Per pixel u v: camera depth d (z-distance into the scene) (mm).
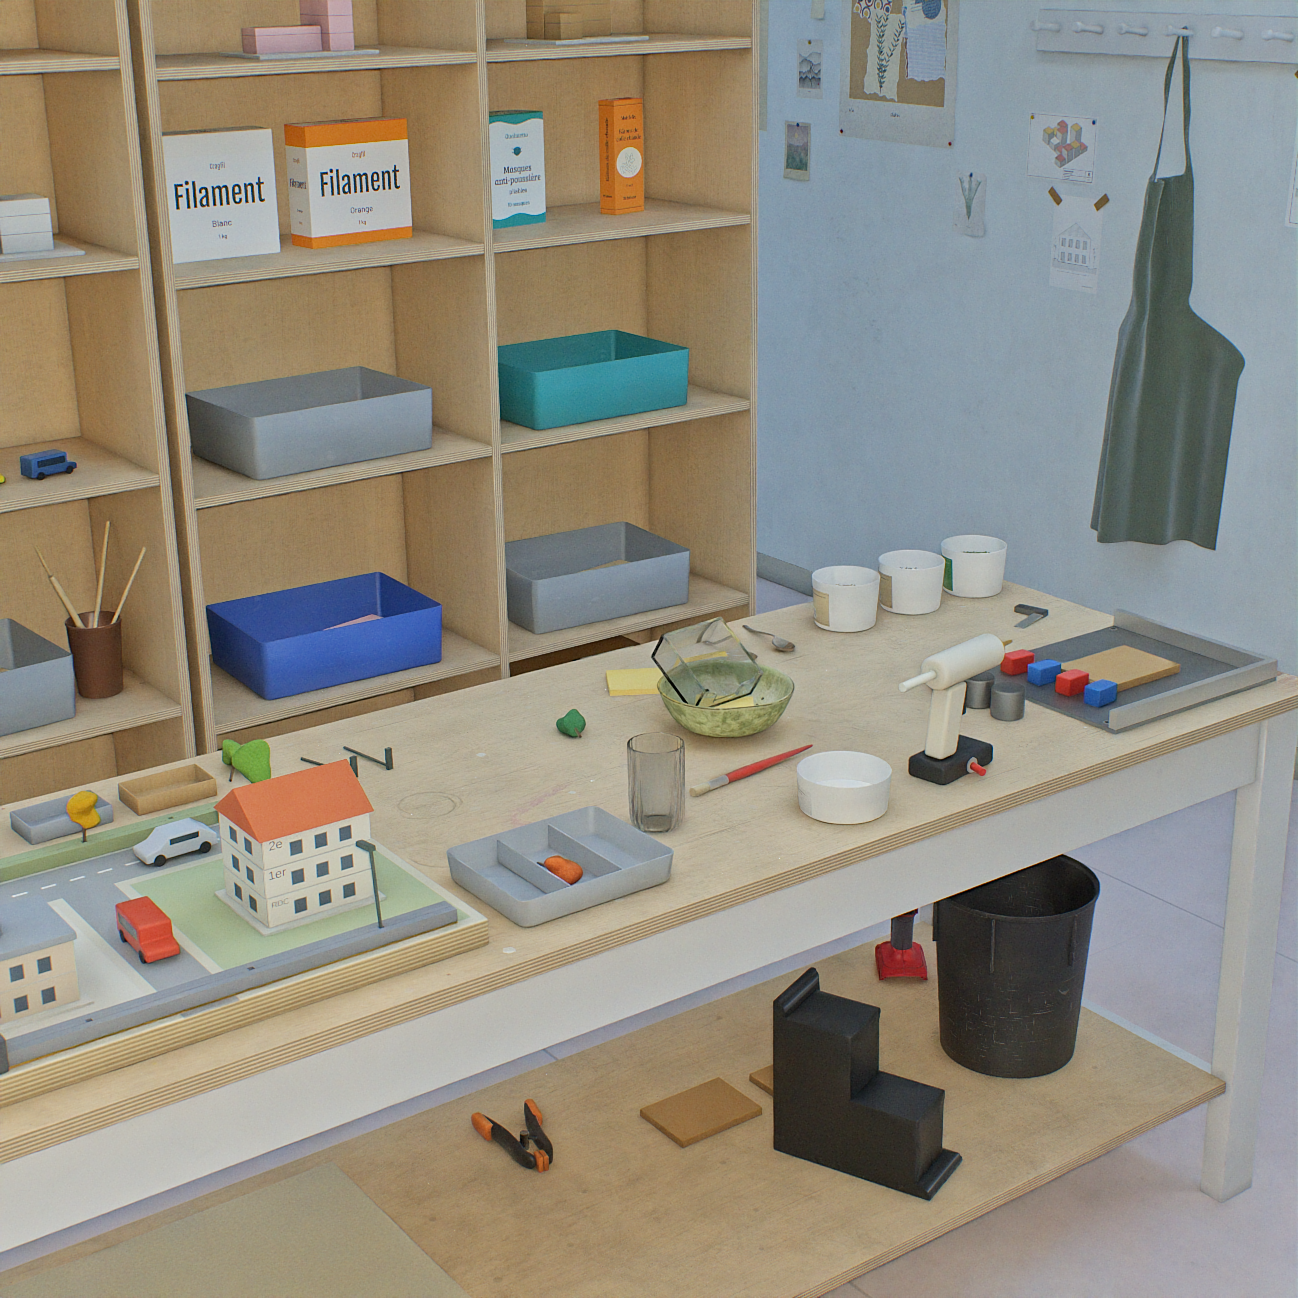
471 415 3672
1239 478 4387
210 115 3521
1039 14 4550
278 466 3436
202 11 3464
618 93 4000
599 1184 2690
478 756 2528
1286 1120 3170
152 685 3498
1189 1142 3116
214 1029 1890
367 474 3500
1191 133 4303
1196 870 4009
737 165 3842
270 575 3827
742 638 2935
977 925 2846
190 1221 2564
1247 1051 2899
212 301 3614
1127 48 4370
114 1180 1852
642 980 2176
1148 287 4330
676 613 3992
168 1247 2514
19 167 3352
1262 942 2848
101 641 3403
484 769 2489
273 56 3286
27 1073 1788
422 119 3599
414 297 3754
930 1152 2675
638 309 4166
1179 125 4324
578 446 4168
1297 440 4244
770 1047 3013
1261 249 4219
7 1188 1789
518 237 3579
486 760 2516
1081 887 2971
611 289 4114
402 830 2323
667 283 4100
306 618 3841
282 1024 1913
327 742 2579
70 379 3498
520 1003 2083
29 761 3639
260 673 3552
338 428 3487
